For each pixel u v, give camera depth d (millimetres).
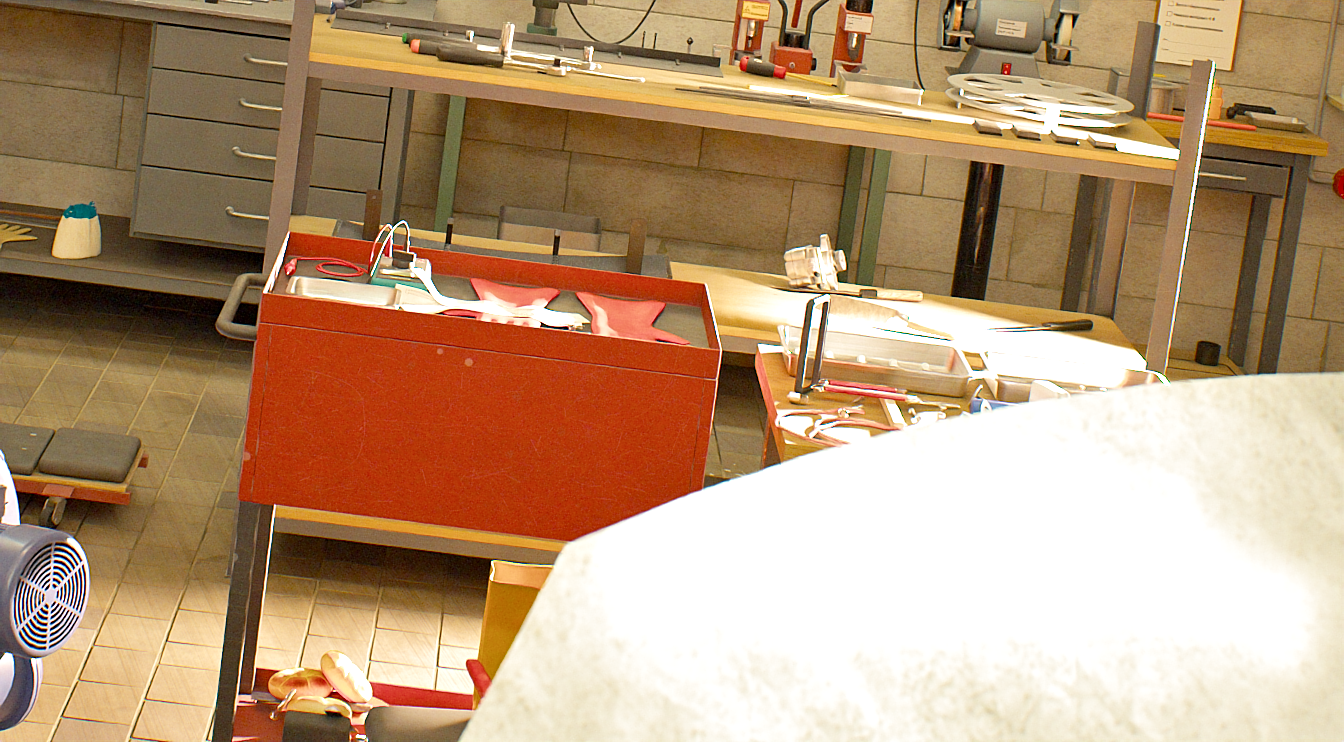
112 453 6271
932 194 8177
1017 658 1353
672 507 1392
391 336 4503
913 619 1362
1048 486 1415
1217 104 7887
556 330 4500
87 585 4749
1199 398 1454
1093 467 1423
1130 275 8202
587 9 8122
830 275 6312
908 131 5862
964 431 1431
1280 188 7771
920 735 1323
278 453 4527
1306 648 1371
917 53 8129
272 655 5580
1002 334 6150
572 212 8191
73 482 6162
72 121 8171
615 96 5857
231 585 4556
